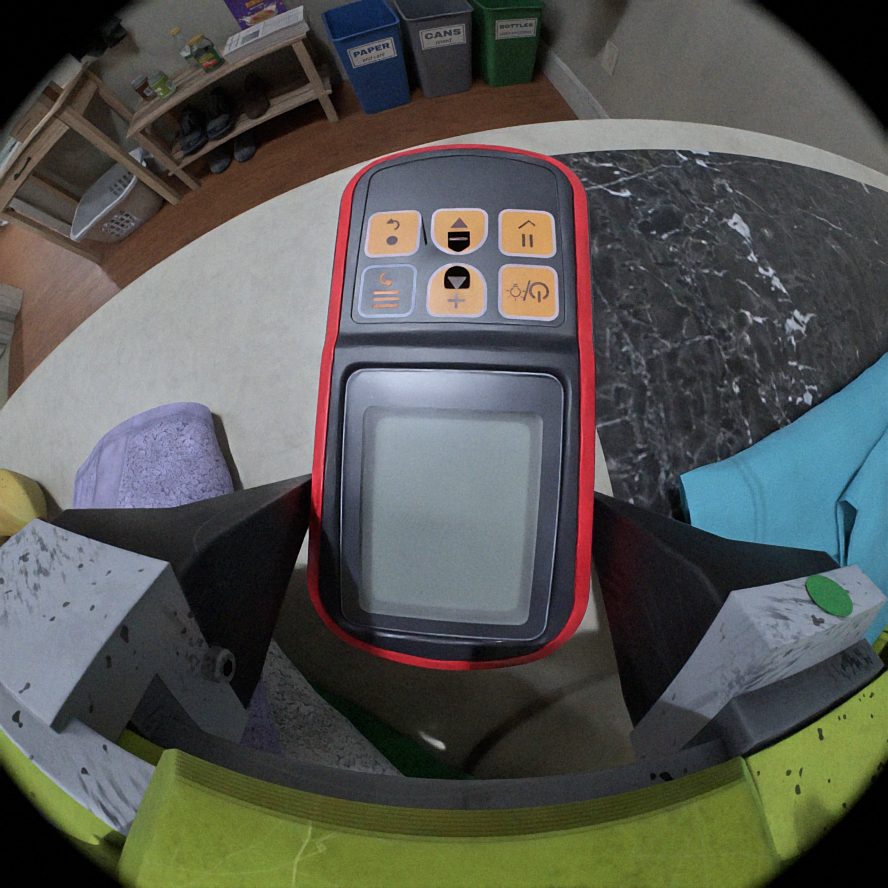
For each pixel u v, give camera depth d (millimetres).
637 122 108
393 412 89
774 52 199
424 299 86
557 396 83
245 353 121
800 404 101
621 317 108
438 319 86
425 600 89
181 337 124
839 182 94
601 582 82
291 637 118
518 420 87
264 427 120
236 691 51
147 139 748
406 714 114
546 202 83
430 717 113
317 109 1082
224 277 123
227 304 122
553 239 83
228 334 122
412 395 87
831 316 98
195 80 657
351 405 88
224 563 53
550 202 83
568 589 80
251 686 57
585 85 842
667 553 56
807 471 84
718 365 105
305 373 118
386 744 101
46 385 135
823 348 99
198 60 577
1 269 1381
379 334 87
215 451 112
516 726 110
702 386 105
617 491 108
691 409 106
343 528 88
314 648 117
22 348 1257
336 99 1076
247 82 880
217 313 122
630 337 108
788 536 87
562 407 82
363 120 1061
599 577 84
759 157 101
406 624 86
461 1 643
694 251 106
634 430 108
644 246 107
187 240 1118
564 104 994
